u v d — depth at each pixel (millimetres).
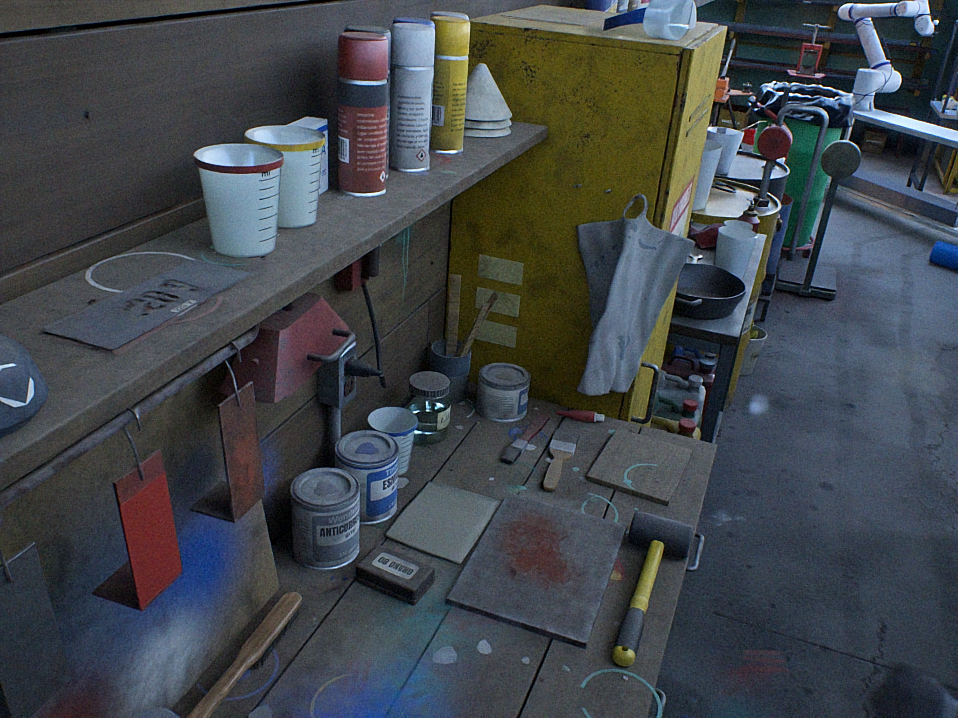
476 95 1494
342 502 1317
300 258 938
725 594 2660
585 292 1775
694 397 3024
